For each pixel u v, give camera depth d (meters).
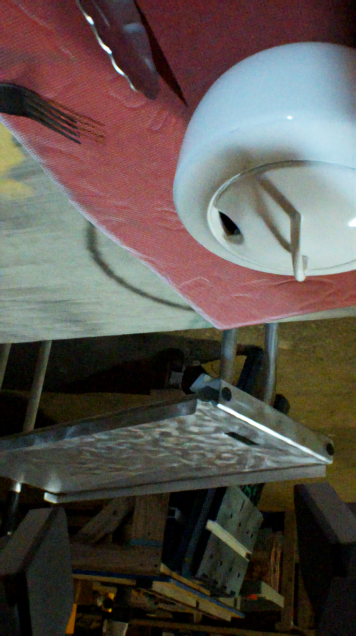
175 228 0.438
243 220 0.296
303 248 0.302
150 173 0.393
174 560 2.634
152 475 1.396
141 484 1.476
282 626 5.236
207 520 2.680
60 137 0.373
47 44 0.318
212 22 0.297
